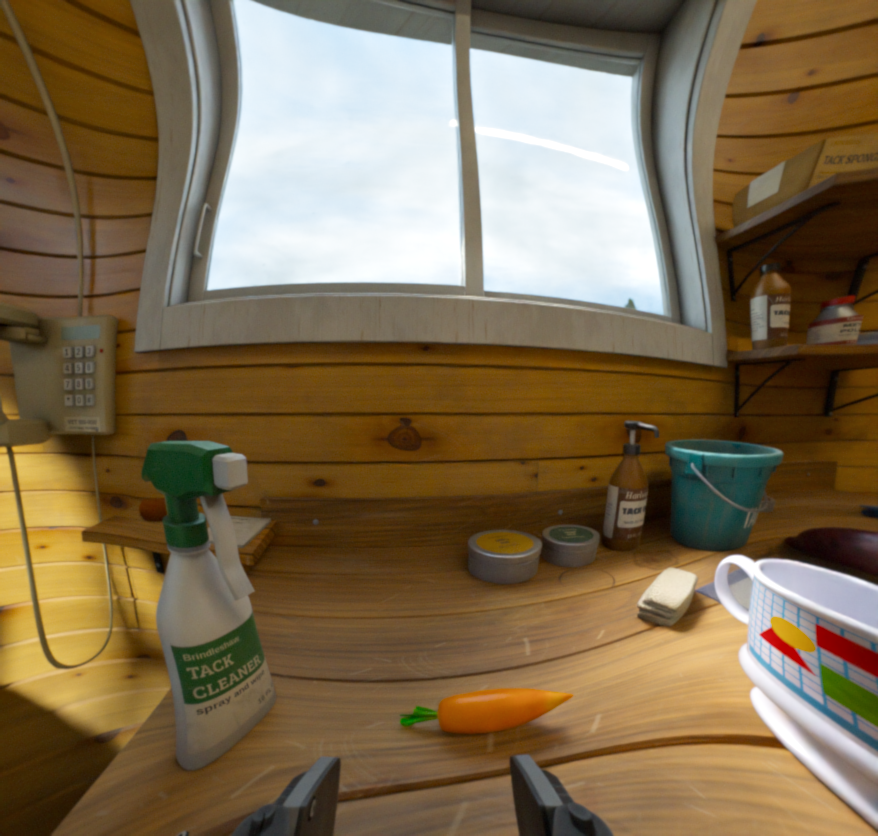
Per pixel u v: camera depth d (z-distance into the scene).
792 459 0.817
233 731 0.199
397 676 0.310
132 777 0.191
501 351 0.676
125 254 0.573
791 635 0.196
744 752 0.206
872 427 0.840
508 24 0.718
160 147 0.544
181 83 0.541
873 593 0.213
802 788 0.199
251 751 0.198
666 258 0.815
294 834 0.068
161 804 0.179
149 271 0.566
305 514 0.631
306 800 0.072
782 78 0.717
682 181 0.715
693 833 0.172
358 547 0.647
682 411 0.738
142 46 0.547
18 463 0.569
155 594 0.625
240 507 0.645
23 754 0.617
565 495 0.686
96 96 0.543
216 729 0.190
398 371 0.657
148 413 0.605
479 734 0.224
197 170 0.583
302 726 0.225
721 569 0.273
